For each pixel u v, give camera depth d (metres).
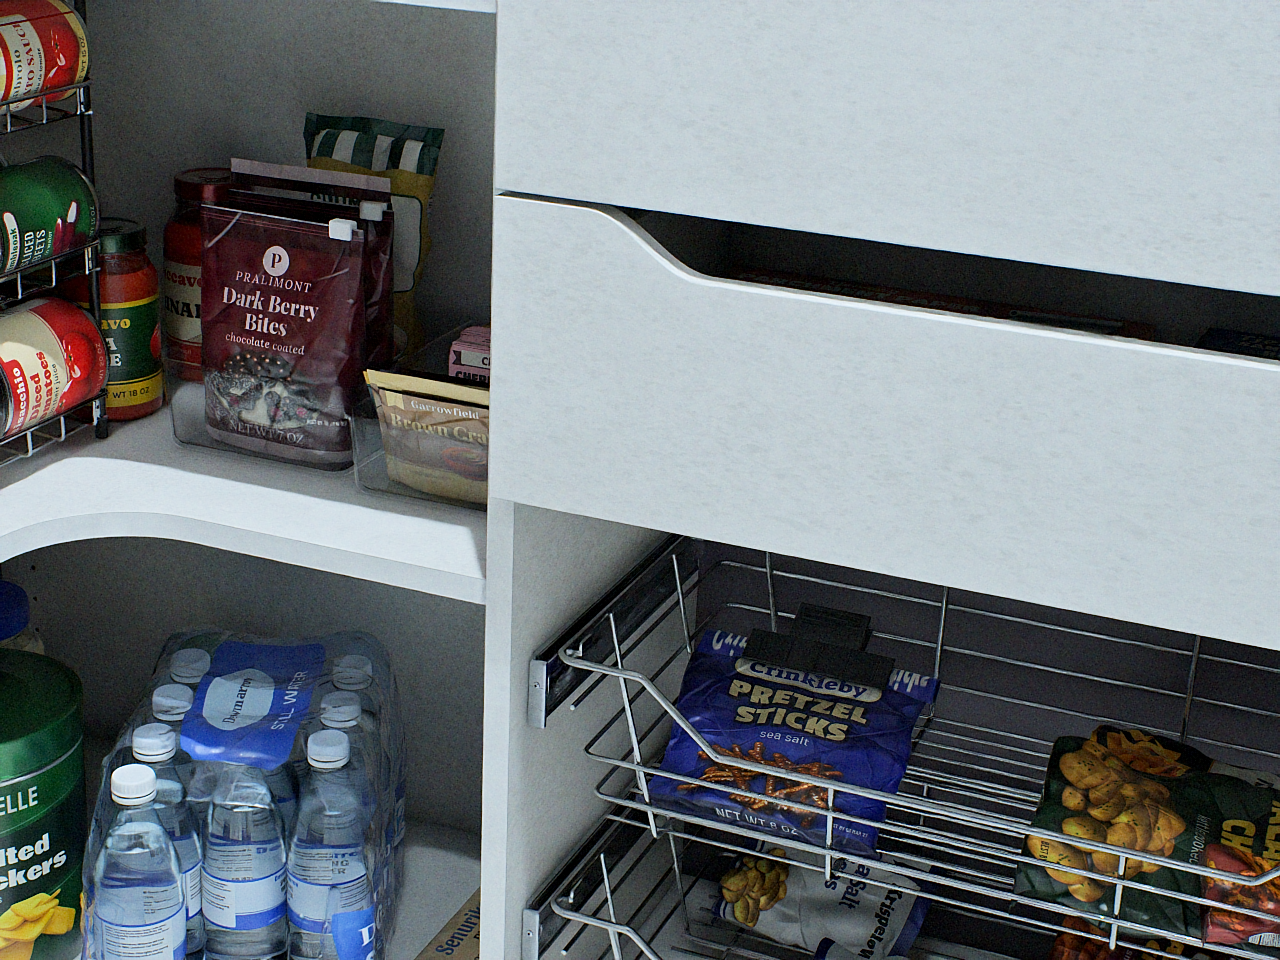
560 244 1.244
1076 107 1.103
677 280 1.222
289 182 1.568
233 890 1.582
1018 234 1.136
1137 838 1.363
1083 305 1.475
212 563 1.878
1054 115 1.109
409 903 1.747
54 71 1.437
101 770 1.935
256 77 1.705
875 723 1.473
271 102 1.707
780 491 1.239
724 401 1.235
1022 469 1.177
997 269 1.491
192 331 1.694
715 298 1.217
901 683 1.497
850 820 1.364
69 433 1.545
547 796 1.481
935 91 1.129
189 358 1.704
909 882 1.648
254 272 1.526
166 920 1.529
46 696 1.605
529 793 1.448
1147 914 1.325
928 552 1.215
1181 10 1.068
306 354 1.511
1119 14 1.080
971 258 1.495
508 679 1.382
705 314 1.222
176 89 1.737
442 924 1.720
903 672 1.506
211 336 1.546
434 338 1.717
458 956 1.575
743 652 1.533
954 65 1.121
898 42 1.129
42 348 1.485
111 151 1.782
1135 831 1.366
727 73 1.171
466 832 1.859
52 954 1.619
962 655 1.645
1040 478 1.175
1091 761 1.423
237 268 1.531
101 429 1.583
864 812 1.417
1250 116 1.071
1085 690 1.614
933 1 1.115
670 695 1.700
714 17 1.164
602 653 1.521
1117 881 1.304
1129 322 1.459
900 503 1.212
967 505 1.197
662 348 1.240
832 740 1.467
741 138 1.180
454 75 1.636
